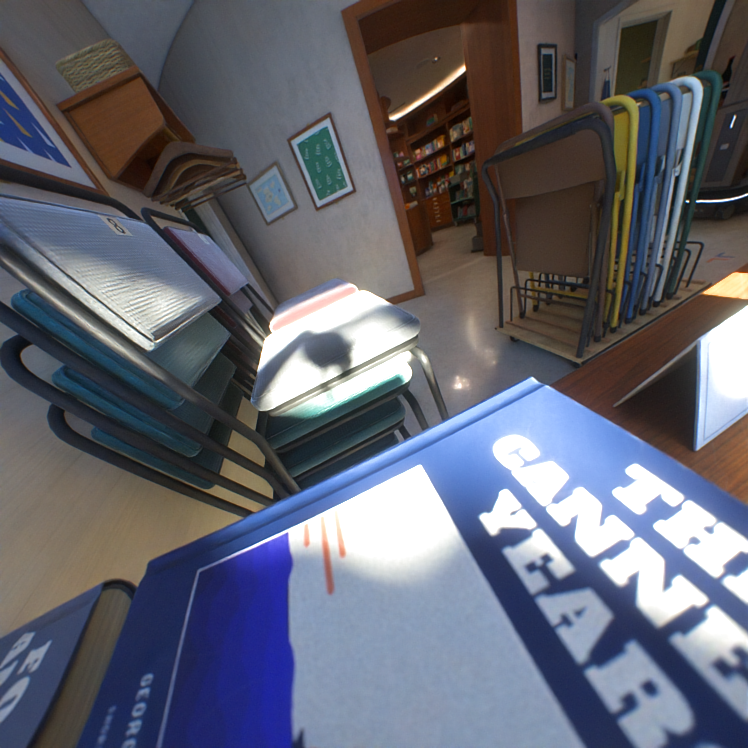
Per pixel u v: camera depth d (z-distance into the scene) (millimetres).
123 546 357
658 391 159
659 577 52
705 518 57
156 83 1881
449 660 55
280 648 68
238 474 754
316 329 558
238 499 694
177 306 389
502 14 1530
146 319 306
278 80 1623
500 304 1275
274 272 2916
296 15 1384
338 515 98
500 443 98
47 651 86
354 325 471
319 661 63
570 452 85
